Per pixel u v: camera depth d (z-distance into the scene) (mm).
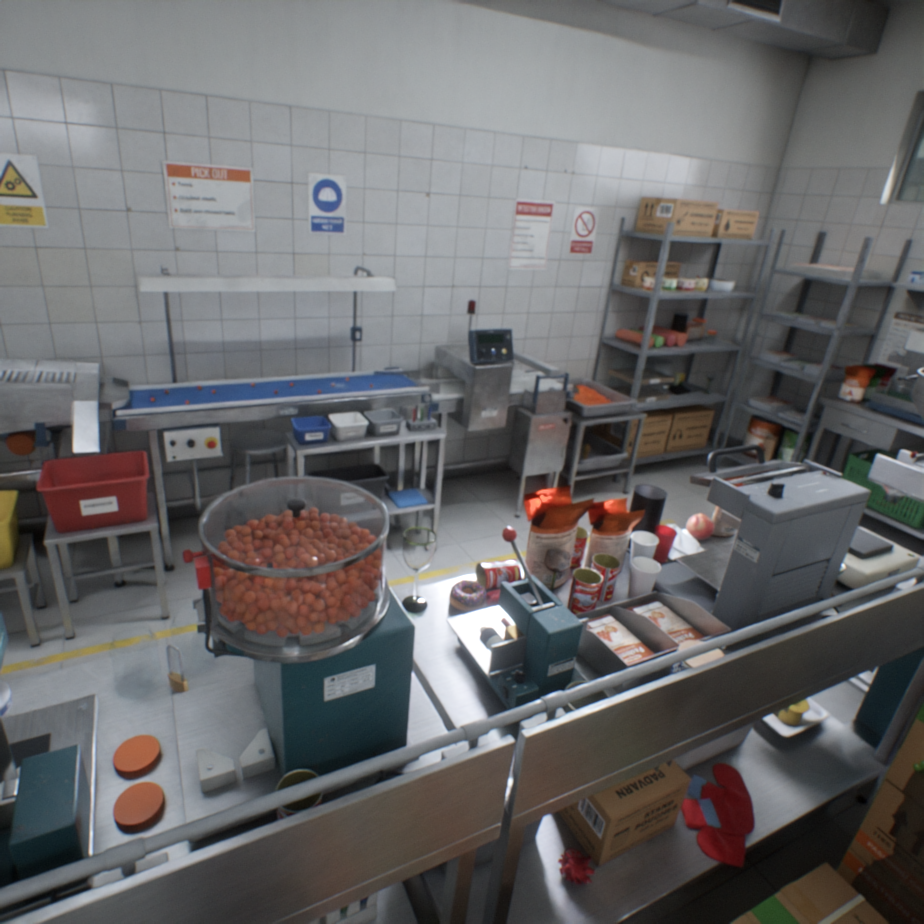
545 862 1662
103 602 2837
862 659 1513
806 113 4351
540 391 3774
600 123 3776
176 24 2687
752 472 1702
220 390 3144
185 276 2767
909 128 3840
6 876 883
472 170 3532
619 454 4143
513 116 3516
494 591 1650
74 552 3188
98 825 1021
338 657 988
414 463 3932
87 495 2415
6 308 2817
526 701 1273
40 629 2644
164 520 2982
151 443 2811
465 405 3502
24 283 2810
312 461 3813
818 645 1366
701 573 1671
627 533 1759
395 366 3808
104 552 3207
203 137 2893
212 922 844
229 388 3184
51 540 2402
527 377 4035
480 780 994
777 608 1583
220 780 1061
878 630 1485
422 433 3133
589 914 1548
